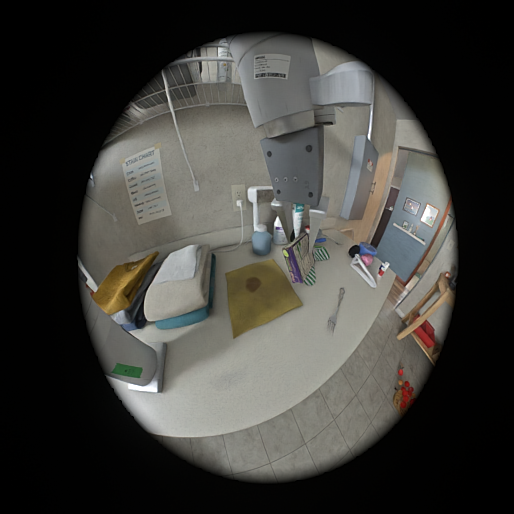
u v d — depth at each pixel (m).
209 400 0.117
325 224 0.762
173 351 0.169
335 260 0.474
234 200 0.455
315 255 0.494
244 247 0.543
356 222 0.994
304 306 0.297
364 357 0.677
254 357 0.196
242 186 0.436
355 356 0.714
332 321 0.252
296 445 0.271
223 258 0.467
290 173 0.105
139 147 0.159
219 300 0.304
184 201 0.364
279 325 0.255
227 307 0.288
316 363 0.180
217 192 0.410
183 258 0.276
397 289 1.249
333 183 0.609
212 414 0.099
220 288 0.339
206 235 0.469
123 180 0.173
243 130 0.311
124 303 0.129
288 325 0.255
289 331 0.243
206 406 0.107
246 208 0.502
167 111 0.147
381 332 0.809
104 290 0.118
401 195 1.095
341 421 0.333
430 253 1.244
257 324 0.251
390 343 0.669
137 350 0.091
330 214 0.753
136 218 0.275
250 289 0.339
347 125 0.392
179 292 0.200
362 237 1.291
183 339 0.199
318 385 0.145
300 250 0.201
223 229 0.499
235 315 0.267
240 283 0.357
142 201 0.264
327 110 0.070
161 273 0.222
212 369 0.165
